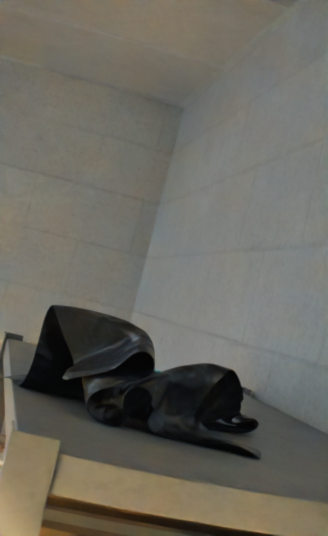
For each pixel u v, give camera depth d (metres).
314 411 1.224
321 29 1.651
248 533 1.085
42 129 2.954
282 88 1.833
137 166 3.025
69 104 2.974
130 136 3.020
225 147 2.240
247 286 1.725
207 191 2.320
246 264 1.772
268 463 0.729
